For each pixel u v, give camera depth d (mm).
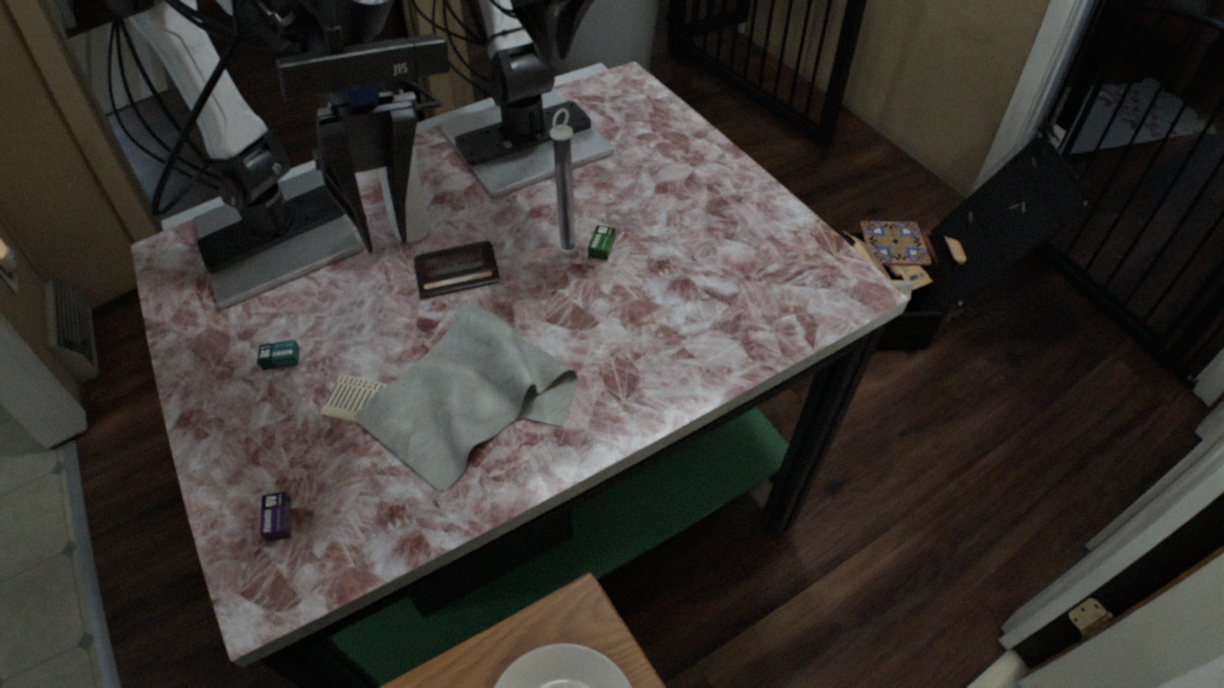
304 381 810
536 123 1036
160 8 688
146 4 672
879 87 2257
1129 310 1787
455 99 2052
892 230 1807
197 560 1381
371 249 622
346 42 589
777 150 2256
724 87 2477
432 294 891
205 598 1332
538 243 956
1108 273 1959
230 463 740
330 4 480
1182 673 891
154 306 878
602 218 988
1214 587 801
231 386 803
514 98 977
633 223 983
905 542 1448
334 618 660
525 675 522
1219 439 1044
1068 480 1536
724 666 1292
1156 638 916
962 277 1677
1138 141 2389
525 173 1028
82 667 1218
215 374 813
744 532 1462
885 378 1710
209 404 786
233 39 604
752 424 1347
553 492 733
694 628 1337
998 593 1375
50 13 1301
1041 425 1629
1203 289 1568
